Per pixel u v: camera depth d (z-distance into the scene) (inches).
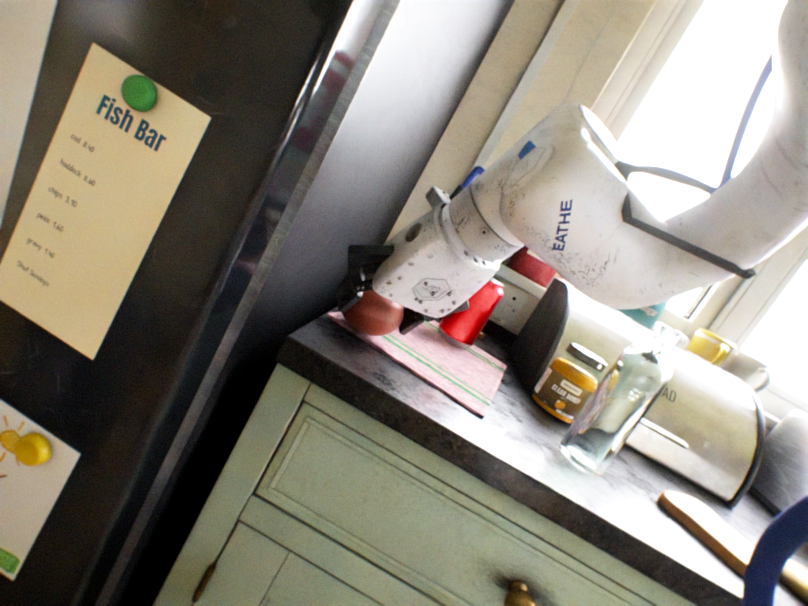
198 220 12.80
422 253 16.24
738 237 10.75
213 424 20.05
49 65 12.62
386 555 18.63
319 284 24.76
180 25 12.02
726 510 26.73
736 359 40.41
